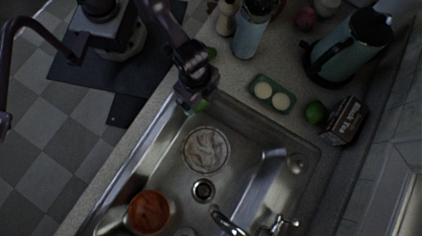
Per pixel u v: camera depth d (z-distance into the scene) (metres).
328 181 0.647
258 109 0.699
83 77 0.886
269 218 0.614
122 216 0.760
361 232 0.437
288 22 0.745
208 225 0.771
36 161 1.506
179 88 0.441
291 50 0.757
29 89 1.640
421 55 0.567
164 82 0.713
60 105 1.615
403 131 0.490
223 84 0.717
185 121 0.864
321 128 0.684
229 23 0.700
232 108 0.694
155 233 0.706
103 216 0.606
